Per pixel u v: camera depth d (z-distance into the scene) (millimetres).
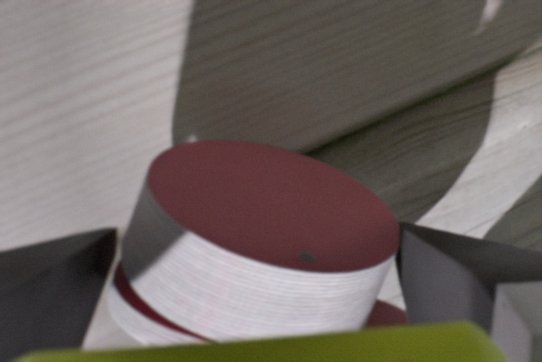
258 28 132
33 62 116
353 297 105
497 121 166
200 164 118
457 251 98
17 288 69
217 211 103
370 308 114
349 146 149
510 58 162
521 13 159
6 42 113
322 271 98
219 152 126
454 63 155
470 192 169
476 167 168
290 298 96
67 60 118
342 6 138
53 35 116
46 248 93
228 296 94
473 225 173
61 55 118
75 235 105
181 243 95
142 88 126
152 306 97
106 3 118
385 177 156
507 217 178
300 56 138
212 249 93
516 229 181
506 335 71
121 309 101
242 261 93
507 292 73
